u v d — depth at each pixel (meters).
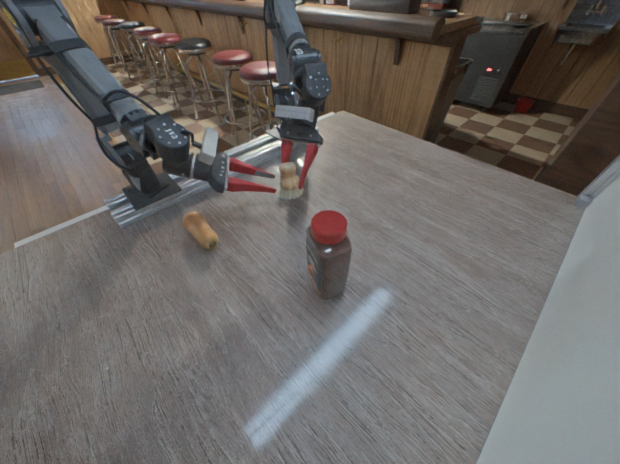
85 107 0.564
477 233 0.669
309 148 0.590
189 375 0.442
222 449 0.372
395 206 0.750
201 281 0.576
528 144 2.517
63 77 0.525
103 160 2.417
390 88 1.853
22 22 0.430
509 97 3.250
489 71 2.780
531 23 2.633
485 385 0.425
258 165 0.921
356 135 1.078
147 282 0.577
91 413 0.405
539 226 0.683
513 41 2.522
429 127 1.810
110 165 2.352
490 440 0.365
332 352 0.465
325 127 1.138
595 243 0.504
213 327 0.501
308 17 1.632
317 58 0.562
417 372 0.440
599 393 0.252
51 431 0.390
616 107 0.979
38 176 2.239
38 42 0.463
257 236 0.673
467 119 2.957
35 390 0.429
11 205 1.959
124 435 0.385
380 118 2.048
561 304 0.456
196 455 0.368
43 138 2.769
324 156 0.959
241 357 0.461
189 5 2.539
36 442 0.381
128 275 0.591
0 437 0.386
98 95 0.458
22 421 0.399
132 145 0.502
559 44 2.718
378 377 0.435
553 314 0.458
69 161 2.413
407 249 0.634
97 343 0.482
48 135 2.818
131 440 0.381
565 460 0.235
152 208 0.735
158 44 2.745
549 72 2.882
